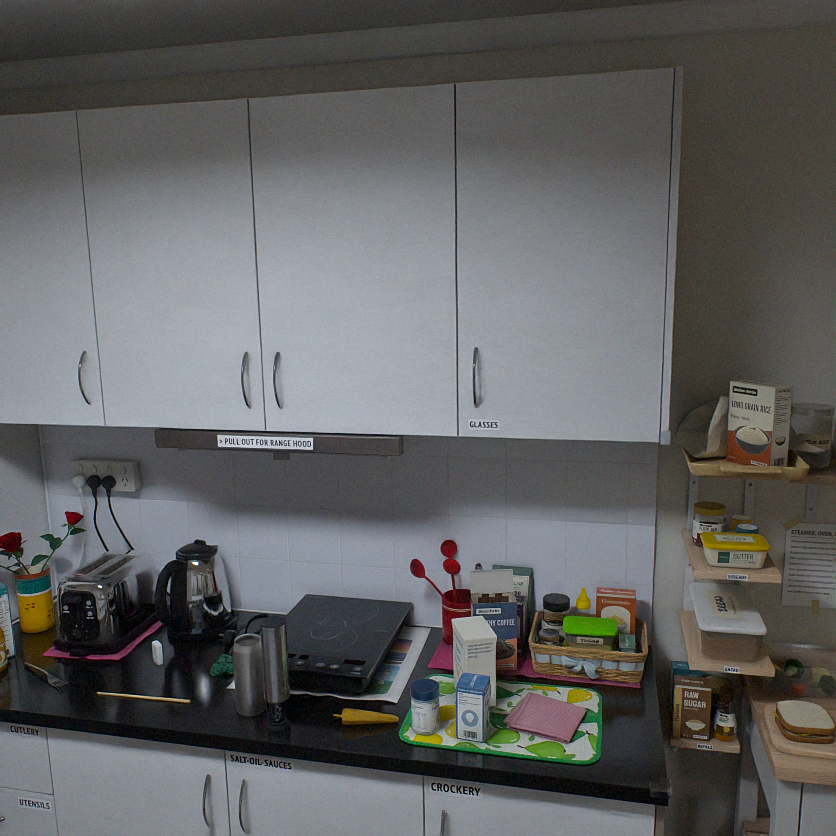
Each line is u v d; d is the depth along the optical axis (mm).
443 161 1600
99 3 1640
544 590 2046
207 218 1735
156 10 1689
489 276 1622
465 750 1571
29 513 2274
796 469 1520
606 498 1966
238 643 1726
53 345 1880
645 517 1953
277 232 1705
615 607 1928
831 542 1871
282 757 1616
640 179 1524
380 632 1948
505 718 1662
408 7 1696
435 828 1588
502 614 1860
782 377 1831
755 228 1786
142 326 1819
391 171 1627
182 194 1738
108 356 1853
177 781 1710
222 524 2222
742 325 1829
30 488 2275
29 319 1882
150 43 1924
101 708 1753
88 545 2336
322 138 1647
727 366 1853
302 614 2059
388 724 1671
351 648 1867
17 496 2225
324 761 1594
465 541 2070
